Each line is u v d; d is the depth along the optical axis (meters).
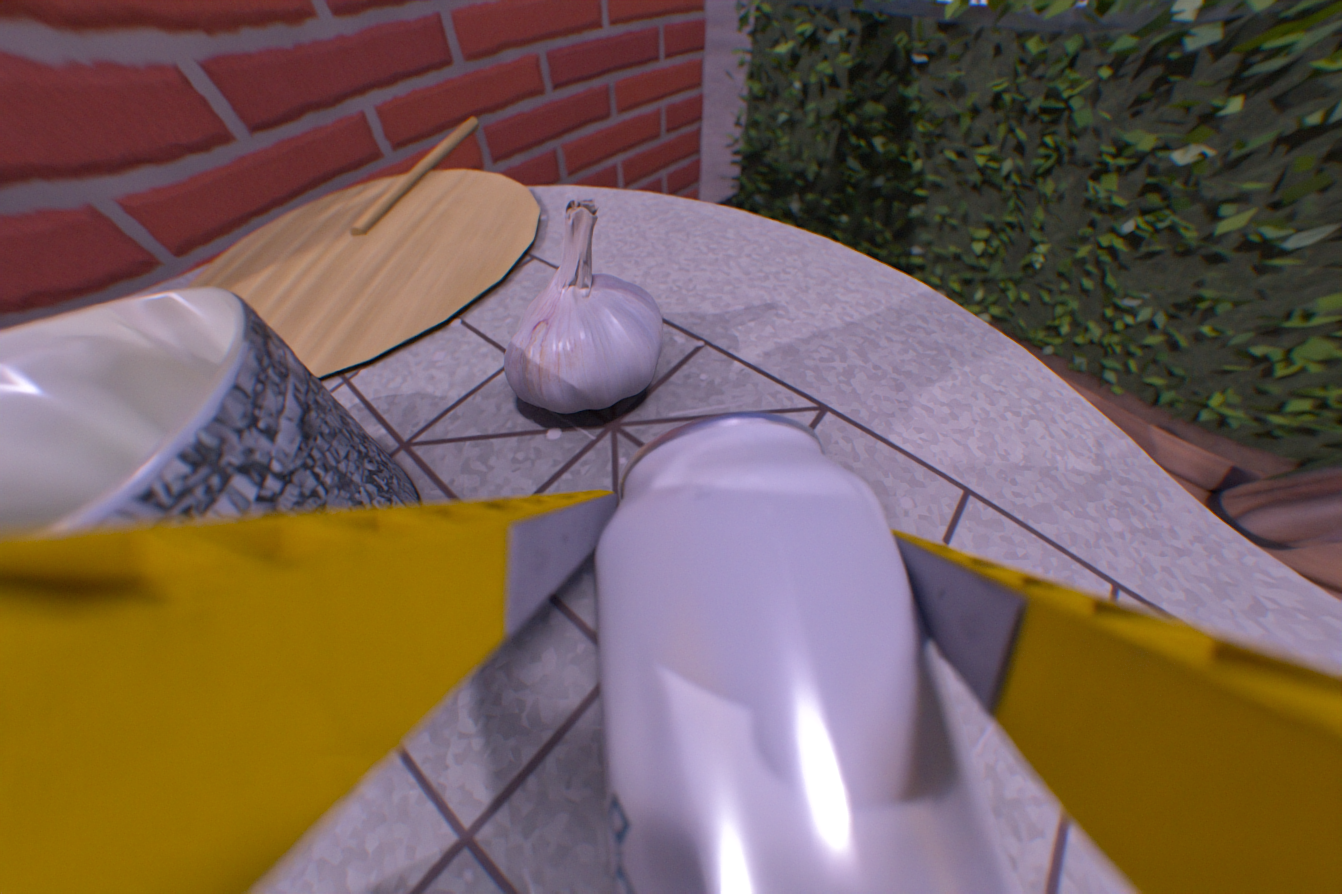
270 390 0.077
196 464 0.062
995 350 0.179
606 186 0.697
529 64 0.475
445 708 0.109
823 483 0.071
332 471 0.093
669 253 0.226
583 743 0.104
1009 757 0.095
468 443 0.159
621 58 0.564
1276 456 0.851
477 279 0.214
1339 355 0.708
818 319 0.192
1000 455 0.148
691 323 0.192
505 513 0.058
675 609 0.063
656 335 0.144
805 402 0.164
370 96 0.373
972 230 0.987
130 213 0.291
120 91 0.264
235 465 0.068
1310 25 0.570
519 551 0.056
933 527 0.133
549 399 0.139
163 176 0.294
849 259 0.220
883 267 0.216
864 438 0.154
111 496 0.053
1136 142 0.683
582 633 0.120
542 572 0.064
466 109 0.455
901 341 0.183
